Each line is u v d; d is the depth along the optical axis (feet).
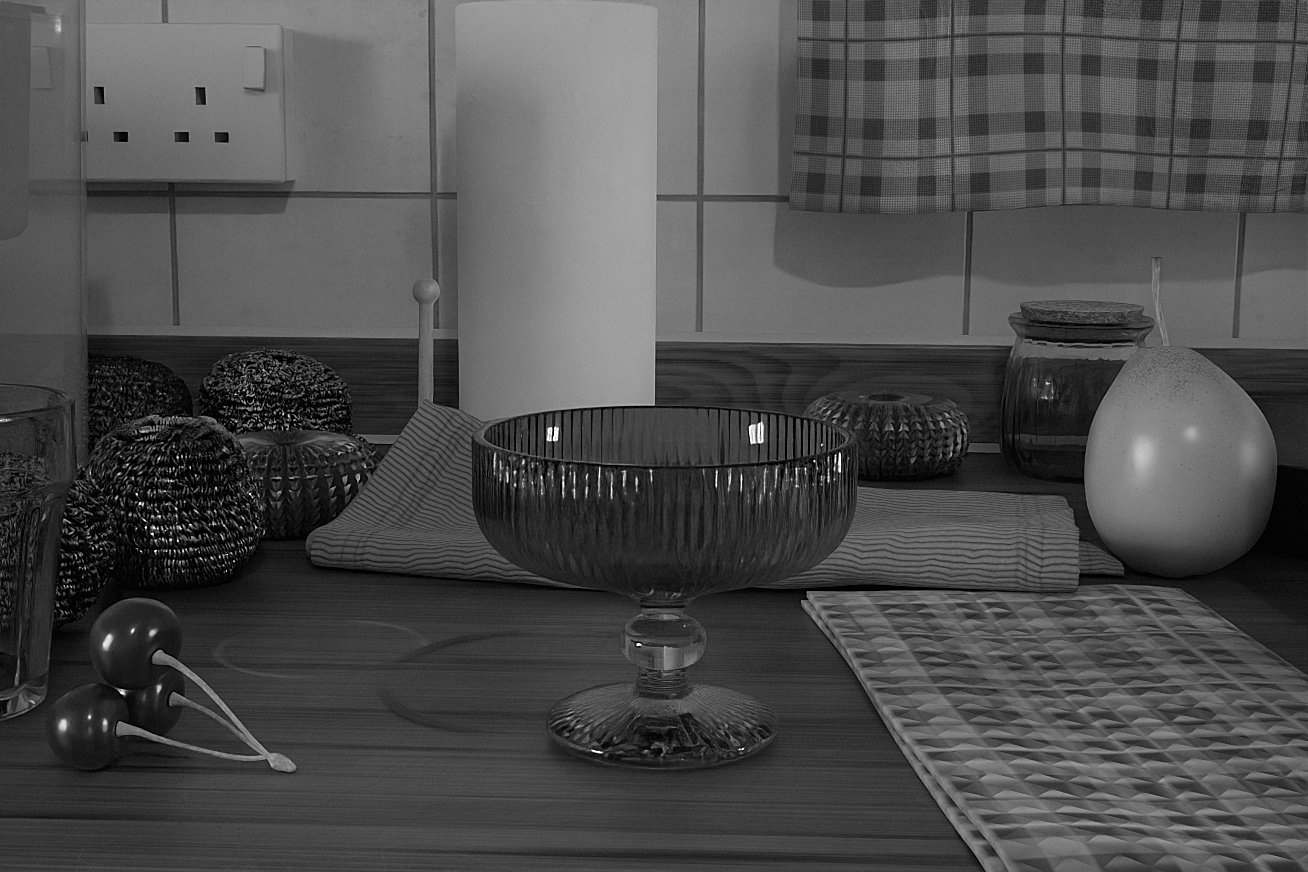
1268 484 2.327
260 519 2.337
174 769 1.649
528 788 1.607
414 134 3.343
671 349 3.350
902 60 3.037
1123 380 2.381
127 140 3.337
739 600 2.266
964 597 2.204
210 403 3.026
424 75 3.325
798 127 3.125
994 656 1.976
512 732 1.758
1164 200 3.072
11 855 1.454
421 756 1.688
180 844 1.475
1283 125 3.046
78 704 1.616
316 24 3.319
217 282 3.403
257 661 1.989
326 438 2.668
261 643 2.059
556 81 2.805
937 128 3.081
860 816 1.546
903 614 2.126
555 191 2.831
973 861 1.452
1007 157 3.098
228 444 2.323
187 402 3.025
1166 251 3.315
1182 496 2.295
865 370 3.340
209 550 2.282
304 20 3.319
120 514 2.253
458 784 1.616
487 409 2.924
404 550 2.362
